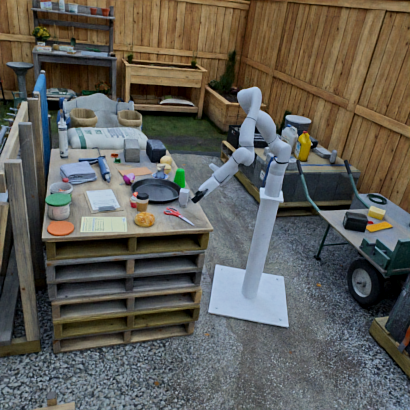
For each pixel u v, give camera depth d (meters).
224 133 6.007
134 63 6.402
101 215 1.962
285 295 2.782
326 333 2.494
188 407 1.929
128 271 1.965
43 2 5.527
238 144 4.655
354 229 2.865
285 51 5.502
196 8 6.346
